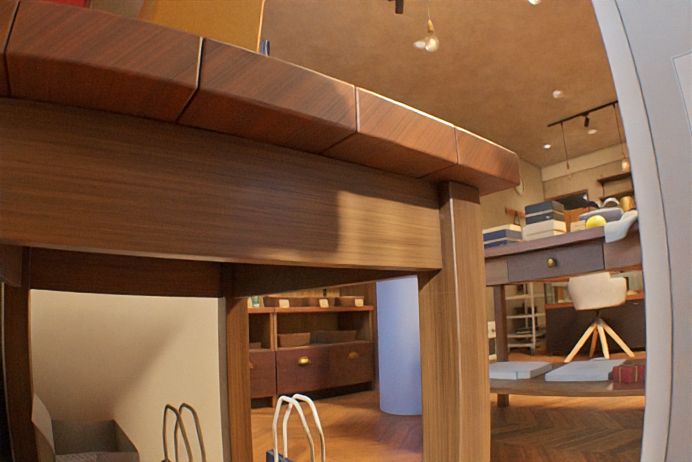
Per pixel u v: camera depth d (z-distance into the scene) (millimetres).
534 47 3357
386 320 2514
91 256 733
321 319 3509
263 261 309
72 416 777
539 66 3653
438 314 423
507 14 2951
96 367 836
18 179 200
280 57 3517
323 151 341
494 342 4465
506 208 5633
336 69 3757
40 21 173
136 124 254
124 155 247
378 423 2211
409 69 3786
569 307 4046
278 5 2854
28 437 576
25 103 205
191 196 273
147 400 899
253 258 296
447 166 385
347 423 2241
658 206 220
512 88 4097
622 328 3535
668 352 205
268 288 761
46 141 214
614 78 246
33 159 208
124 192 244
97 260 740
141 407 887
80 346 820
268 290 760
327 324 3539
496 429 1879
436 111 4642
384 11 2977
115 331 879
